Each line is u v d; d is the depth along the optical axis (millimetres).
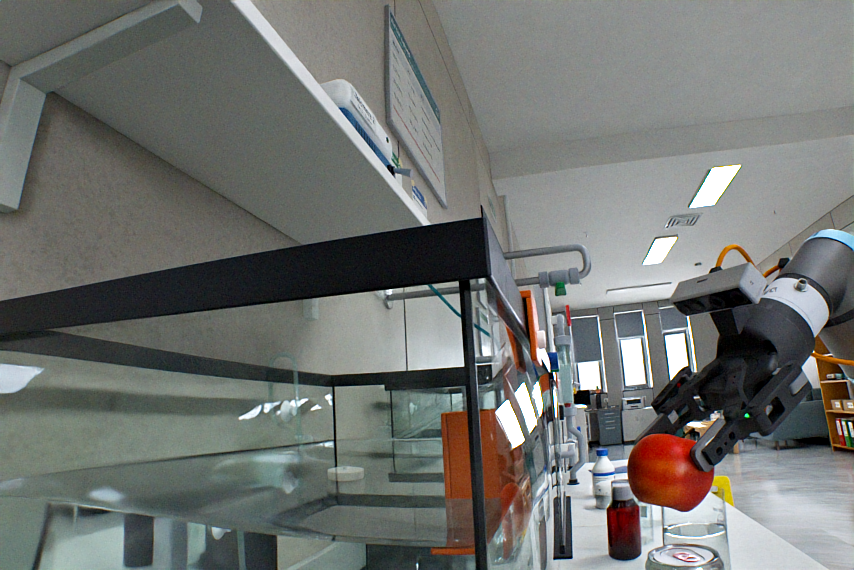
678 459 313
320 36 846
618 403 9543
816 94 2795
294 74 342
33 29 261
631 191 4384
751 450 5702
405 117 1337
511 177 3532
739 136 3109
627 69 2644
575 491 1278
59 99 325
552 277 948
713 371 373
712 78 2682
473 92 2879
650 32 2321
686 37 2340
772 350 344
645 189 4342
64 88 317
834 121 2929
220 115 382
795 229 5571
